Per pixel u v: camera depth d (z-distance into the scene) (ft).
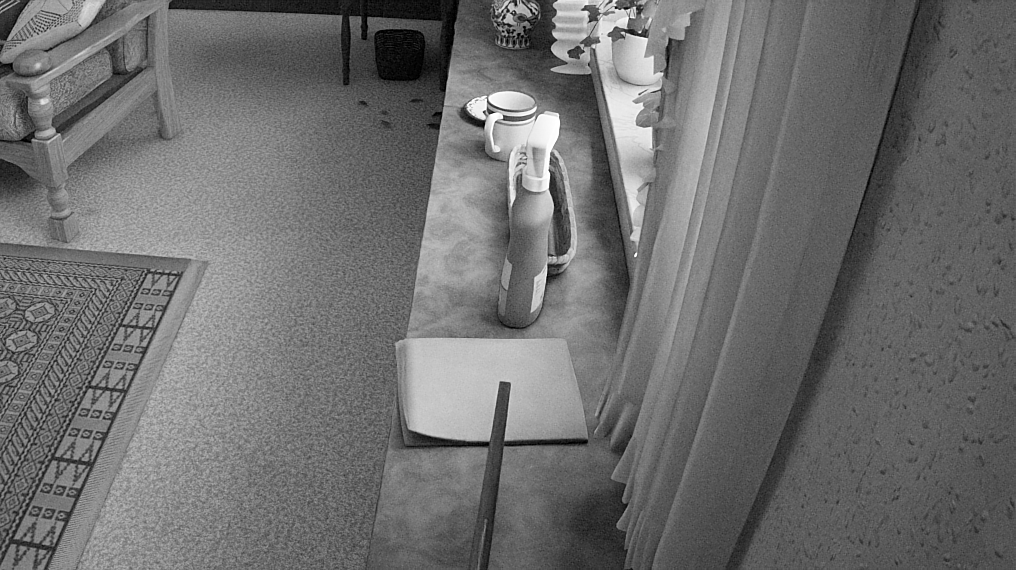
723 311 1.867
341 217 8.720
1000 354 0.986
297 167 9.563
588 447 2.974
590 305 3.646
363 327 7.302
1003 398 0.965
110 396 6.551
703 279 1.972
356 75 11.633
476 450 2.976
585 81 5.583
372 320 7.379
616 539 2.634
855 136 1.359
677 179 2.212
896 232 1.332
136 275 7.866
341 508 5.707
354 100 10.981
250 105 10.877
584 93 5.427
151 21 9.325
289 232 8.498
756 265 1.621
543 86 5.509
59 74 7.609
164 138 10.115
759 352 1.665
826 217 1.453
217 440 6.222
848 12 1.298
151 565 5.286
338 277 7.888
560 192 4.300
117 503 5.705
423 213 8.778
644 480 2.332
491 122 4.485
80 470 5.913
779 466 1.760
